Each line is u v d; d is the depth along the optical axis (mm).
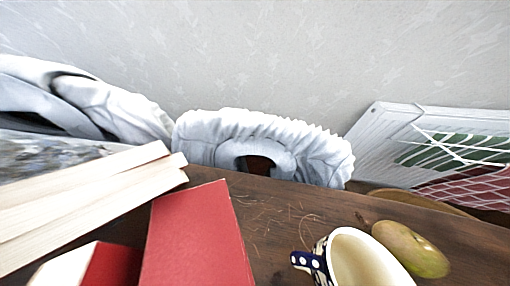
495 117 659
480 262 293
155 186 190
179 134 364
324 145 347
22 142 316
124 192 178
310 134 344
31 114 476
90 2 622
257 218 282
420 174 954
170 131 472
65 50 777
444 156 712
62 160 296
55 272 144
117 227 253
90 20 663
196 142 386
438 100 710
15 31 763
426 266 229
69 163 291
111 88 352
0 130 353
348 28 549
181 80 784
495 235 329
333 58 617
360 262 226
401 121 693
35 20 712
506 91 677
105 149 336
